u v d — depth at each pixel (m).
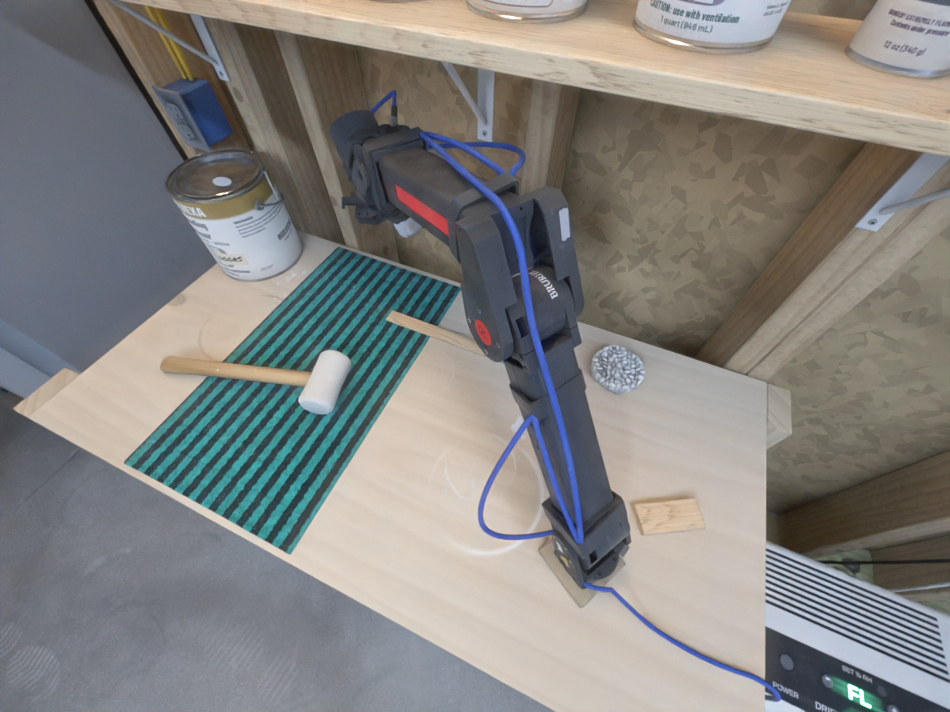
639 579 0.510
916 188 0.416
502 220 0.282
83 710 1.088
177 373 0.666
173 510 1.396
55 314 0.778
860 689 0.671
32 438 1.544
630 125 0.609
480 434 0.624
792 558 0.789
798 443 0.995
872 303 0.664
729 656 0.465
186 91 0.764
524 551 0.527
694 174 0.625
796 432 0.969
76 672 1.135
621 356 0.687
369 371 0.685
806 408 0.897
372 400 0.652
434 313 0.765
